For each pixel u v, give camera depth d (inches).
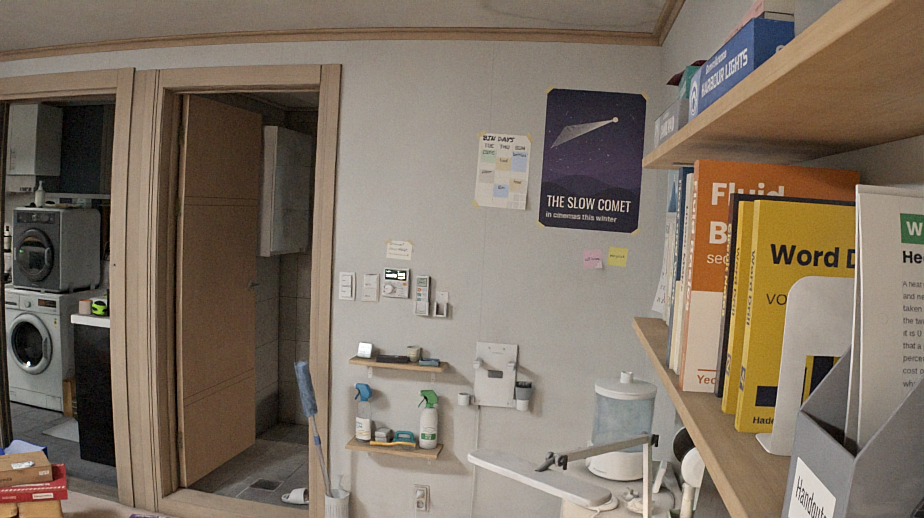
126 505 124.42
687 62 79.48
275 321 184.12
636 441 50.39
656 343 40.57
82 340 142.17
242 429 152.79
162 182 120.72
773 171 28.16
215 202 137.05
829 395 13.49
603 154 107.79
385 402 115.56
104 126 197.35
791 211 22.76
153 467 122.95
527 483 41.26
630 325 108.72
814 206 22.63
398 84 112.11
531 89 108.93
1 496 93.46
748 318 23.52
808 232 22.71
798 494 12.95
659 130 45.48
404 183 112.90
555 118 108.59
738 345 25.56
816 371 22.92
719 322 28.90
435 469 114.94
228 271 144.04
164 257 122.99
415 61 111.47
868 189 13.03
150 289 120.84
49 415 171.15
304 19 106.23
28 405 176.84
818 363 22.90
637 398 66.00
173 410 127.68
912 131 21.74
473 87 110.30
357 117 113.46
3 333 133.12
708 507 31.50
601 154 107.83
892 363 12.21
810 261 22.76
